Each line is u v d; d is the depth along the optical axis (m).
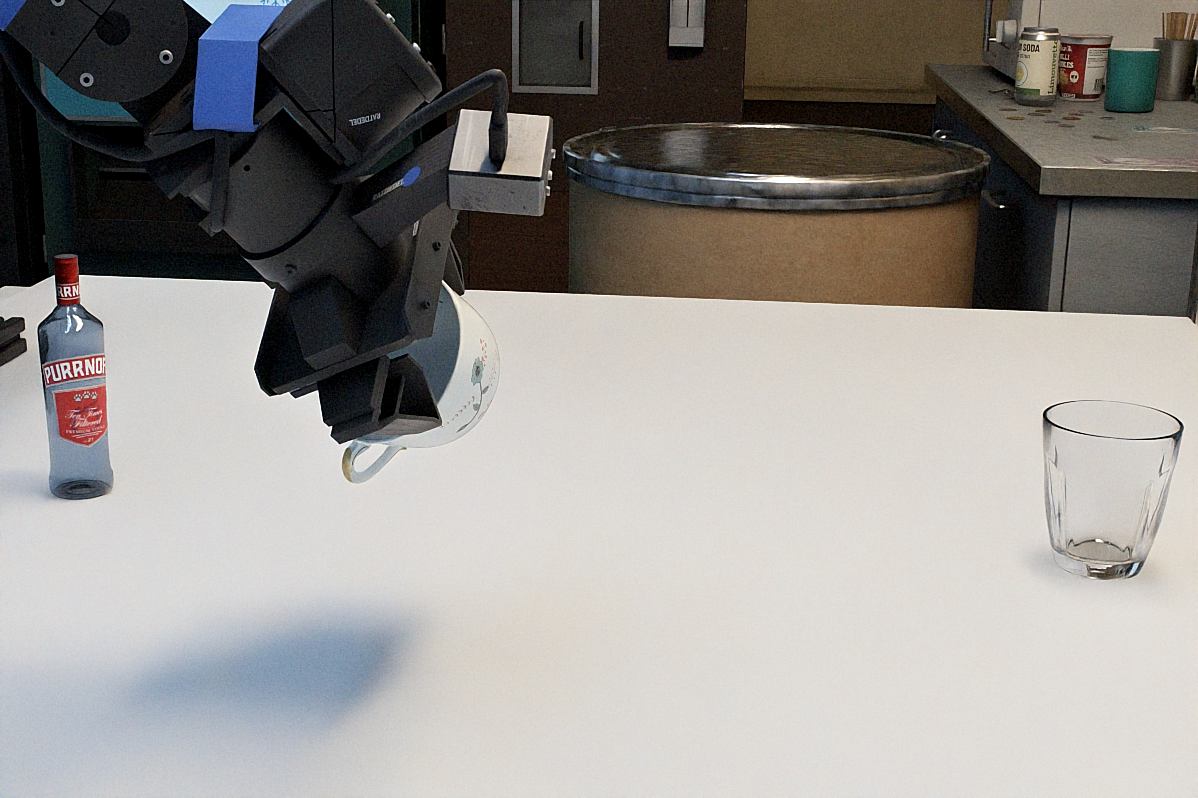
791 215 2.050
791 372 1.412
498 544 1.021
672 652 0.876
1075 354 1.485
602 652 0.875
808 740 0.786
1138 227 2.111
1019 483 1.146
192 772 0.748
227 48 0.710
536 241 3.592
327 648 0.874
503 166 0.721
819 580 0.974
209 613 0.915
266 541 1.019
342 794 0.731
